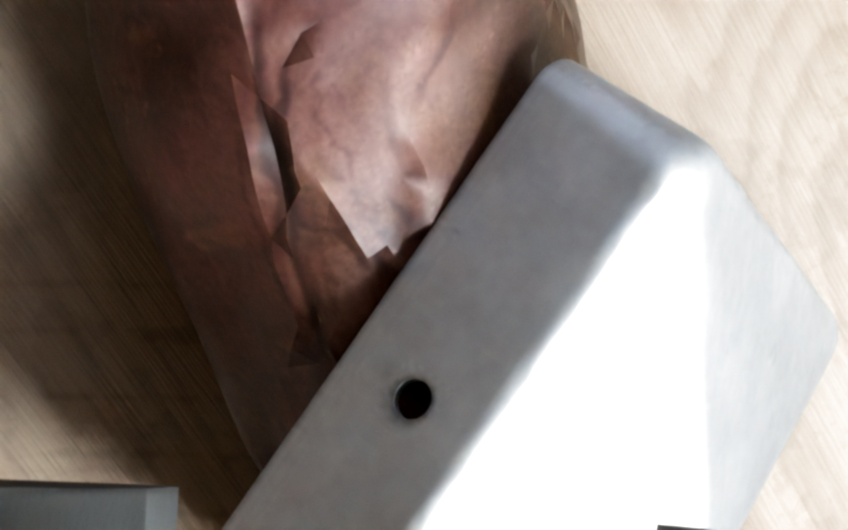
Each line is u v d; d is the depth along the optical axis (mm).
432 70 199
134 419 256
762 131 280
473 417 193
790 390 245
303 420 203
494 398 193
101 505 93
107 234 248
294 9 192
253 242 208
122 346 252
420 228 204
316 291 207
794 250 288
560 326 193
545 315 193
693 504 215
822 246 289
